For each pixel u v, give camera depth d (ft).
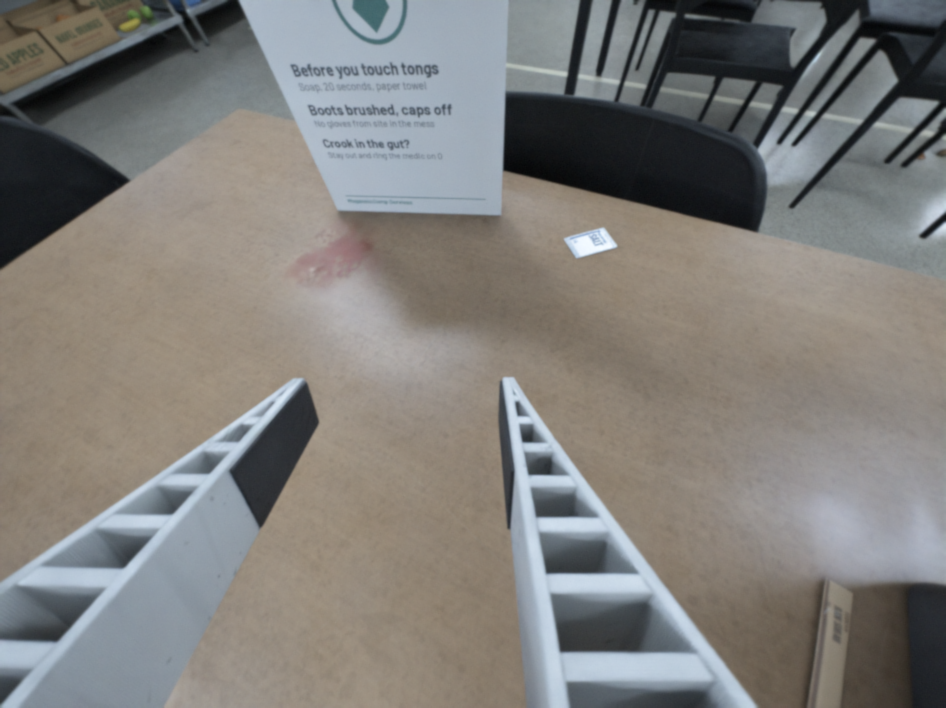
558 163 1.570
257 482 0.296
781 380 0.927
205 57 8.446
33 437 0.960
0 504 0.870
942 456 0.808
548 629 0.165
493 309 1.100
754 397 0.907
